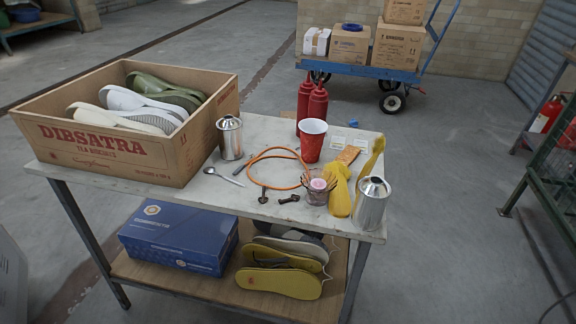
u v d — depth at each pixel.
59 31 4.330
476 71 3.546
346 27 2.564
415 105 2.926
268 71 3.464
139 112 0.807
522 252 1.560
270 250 1.069
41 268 1.355
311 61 2.558
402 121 2.649
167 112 0.815
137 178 0.734
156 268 1.102
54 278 1.320
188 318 1.211
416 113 2.788
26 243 1.456
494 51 3.386
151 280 1.063
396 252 1.521
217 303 1.027
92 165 0.741
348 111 2.752
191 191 0.723
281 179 0.776
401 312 1.275
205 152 0.811
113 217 1.613
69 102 0.839
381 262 1.469
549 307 1.221
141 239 1.035
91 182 0.740
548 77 2.740
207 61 3.631
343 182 0.734
